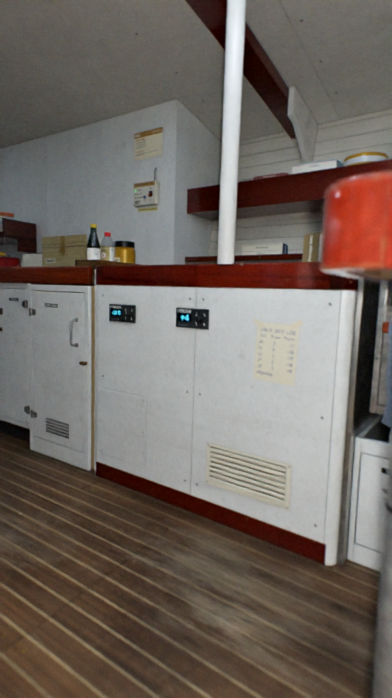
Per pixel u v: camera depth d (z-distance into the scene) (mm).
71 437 2075
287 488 1427
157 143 2367
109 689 937
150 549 1427
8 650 1030
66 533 1508
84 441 2023
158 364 1708
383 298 1280
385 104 2122
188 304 1598
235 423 1525
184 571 1322
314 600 1221
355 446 1365
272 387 1430
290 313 1372
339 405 1313
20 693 927
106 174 2612
